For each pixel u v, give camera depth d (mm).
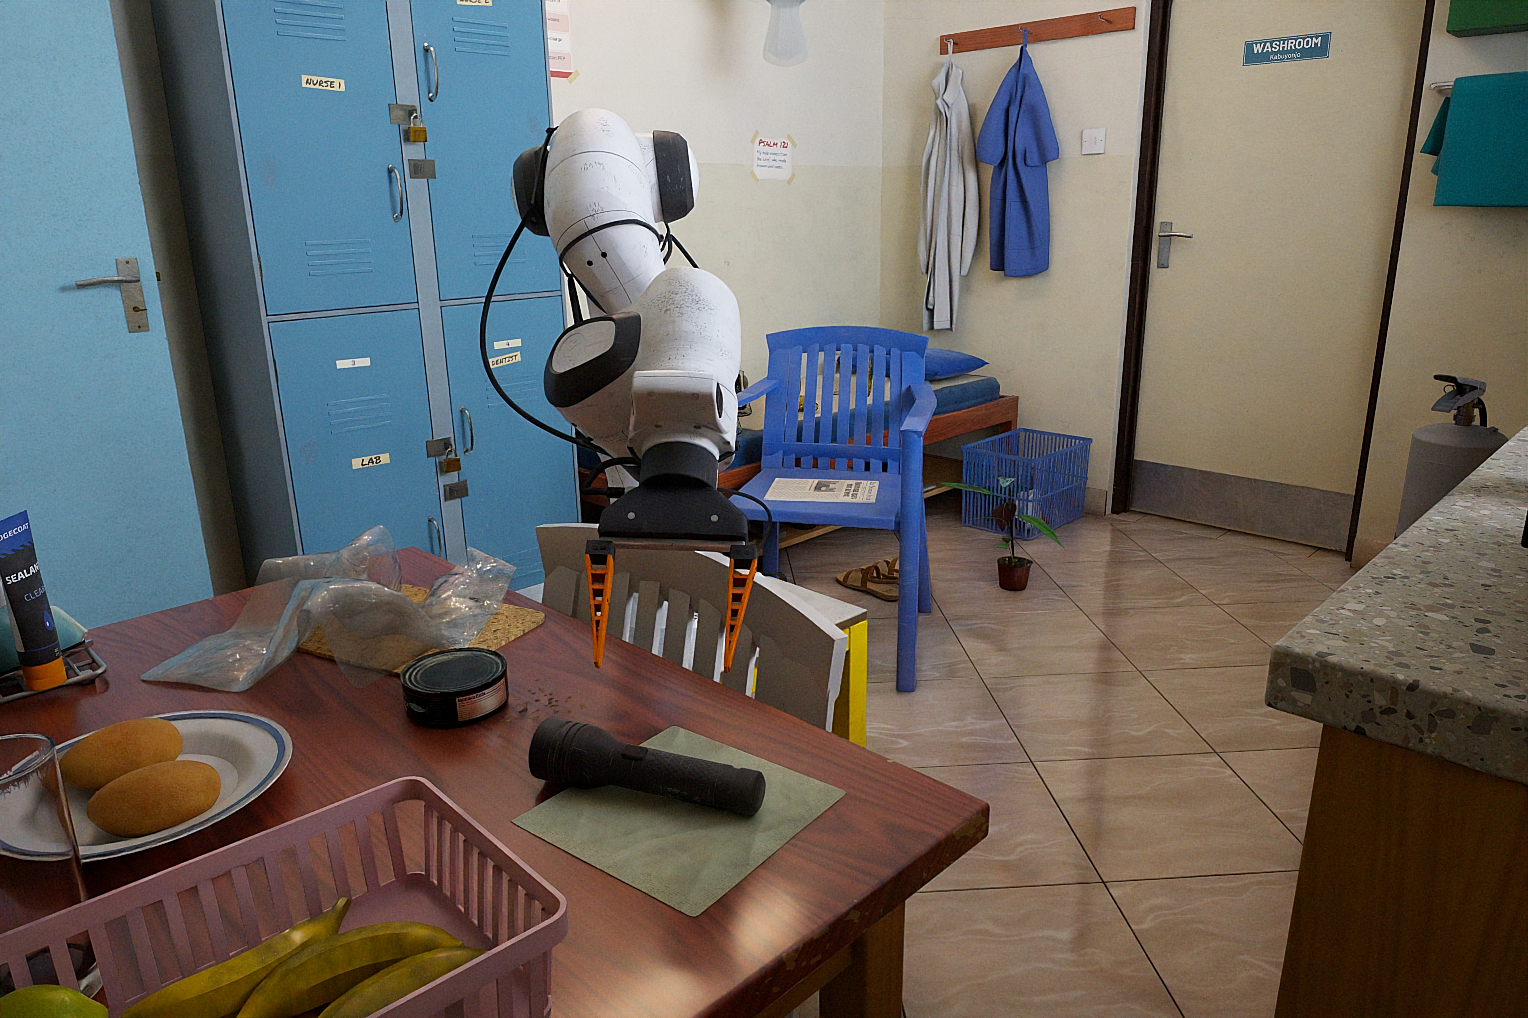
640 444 818
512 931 530
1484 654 551
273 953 513
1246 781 2060
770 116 3718
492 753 766
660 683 874
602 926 577
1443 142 2744
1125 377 3700
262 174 2142
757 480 2761
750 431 3047
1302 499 3418
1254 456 3501
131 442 2221
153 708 845
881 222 4271
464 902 570
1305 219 3226
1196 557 3365
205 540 2606
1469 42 2740
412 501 2534
